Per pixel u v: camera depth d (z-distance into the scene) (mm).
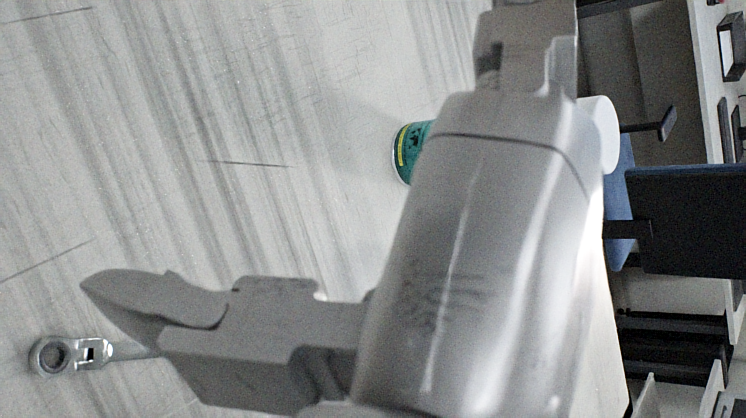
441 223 127
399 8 601
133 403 374
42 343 327
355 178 542
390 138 583
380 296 130
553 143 131
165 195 396
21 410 325
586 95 3540
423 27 632
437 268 123
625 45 3388
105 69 368
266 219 461
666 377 3401
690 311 3767
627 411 2971
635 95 3460
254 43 458
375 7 572
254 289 160
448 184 131
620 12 3337
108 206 367
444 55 661
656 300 3862
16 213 327
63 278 345
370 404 118
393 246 133
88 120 359
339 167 526
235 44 444
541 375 119
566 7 170
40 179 337
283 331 149
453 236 124
